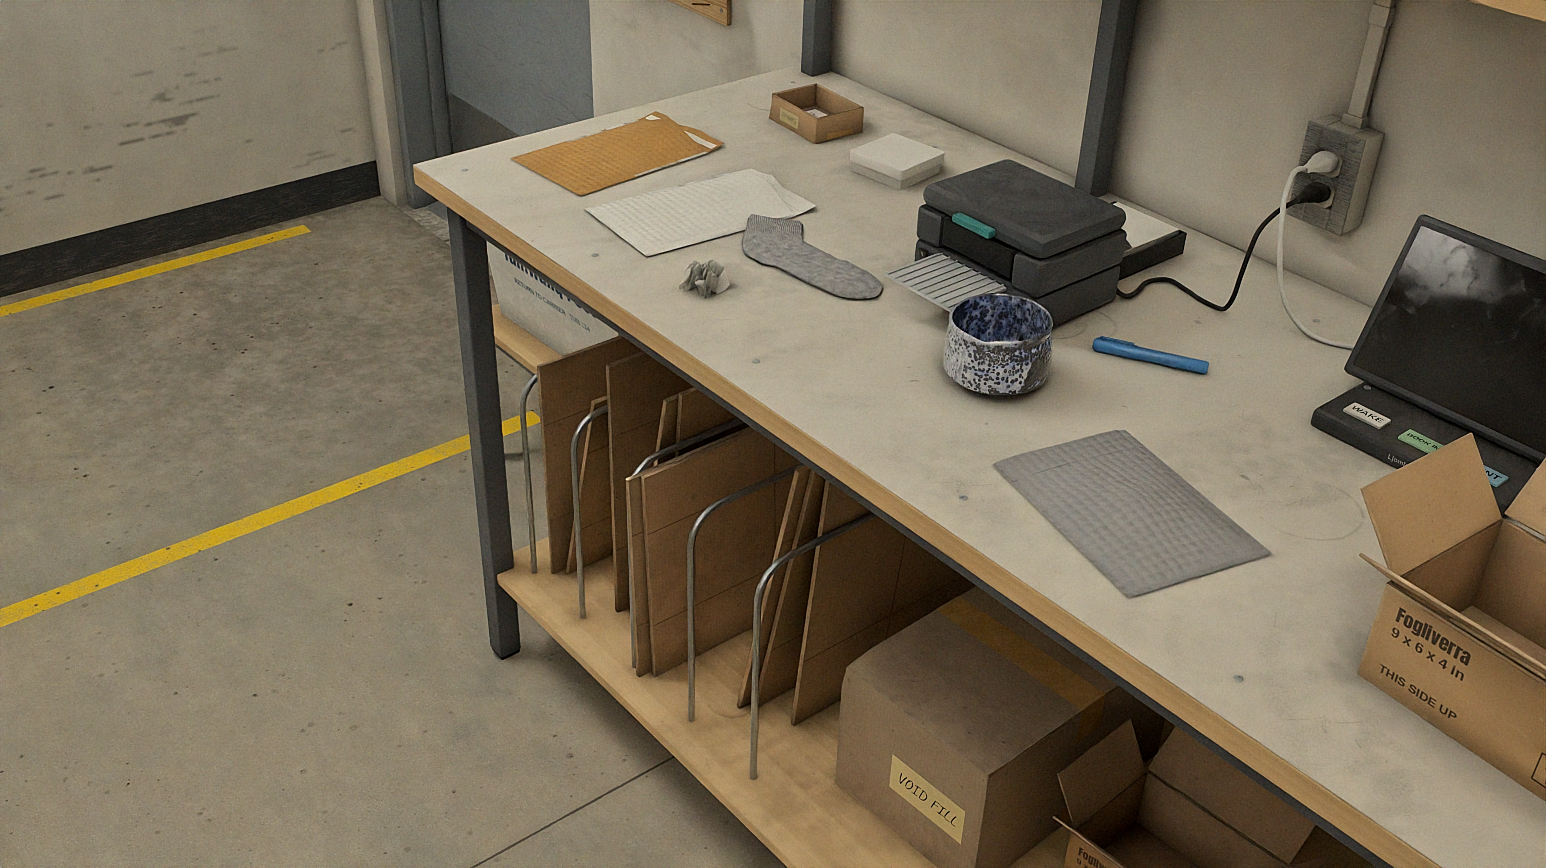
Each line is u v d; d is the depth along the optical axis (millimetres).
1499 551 1319
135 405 3232
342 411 3234
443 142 4030
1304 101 1827
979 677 1991
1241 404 1644
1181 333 1773
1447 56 1669
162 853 2222
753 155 2181
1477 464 1299
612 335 2598
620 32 2949
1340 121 1783
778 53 2587
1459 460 1289
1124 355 1717
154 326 3517
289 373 3358
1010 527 1445
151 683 2521
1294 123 1847
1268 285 1882
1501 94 1636
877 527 2064
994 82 2215
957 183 1804
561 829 2280
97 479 3003
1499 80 1633
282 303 3625
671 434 2165
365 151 4068
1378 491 1236
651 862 2232
